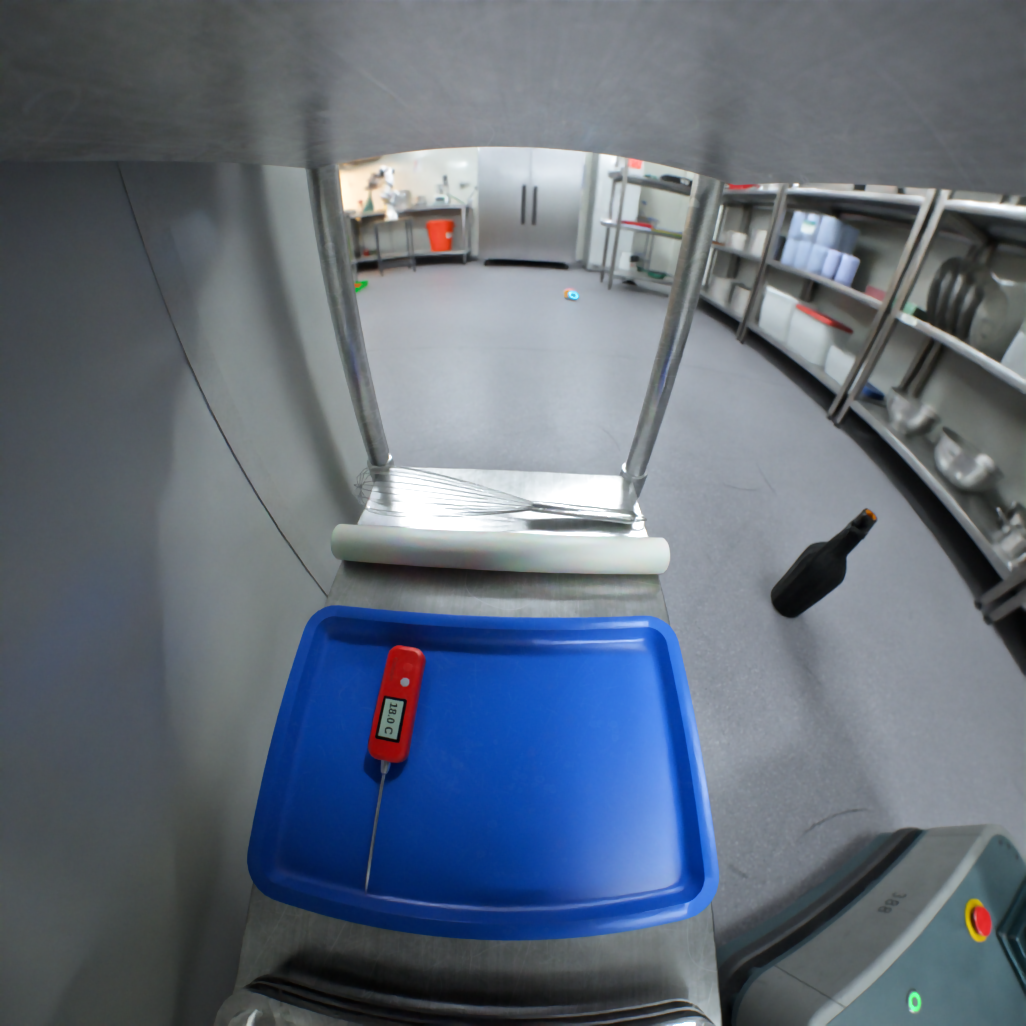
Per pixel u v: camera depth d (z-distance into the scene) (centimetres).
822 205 135.8
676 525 88.9
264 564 34.6
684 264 33.8
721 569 78.9
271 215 25.7
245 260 24.5
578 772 26.4
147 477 18.4
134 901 8.8
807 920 21.0
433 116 13.9
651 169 350.1
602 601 42.6
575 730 29.2
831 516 94.6
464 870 19.8
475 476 58.1
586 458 107.1
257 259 26.1
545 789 25.3
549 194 335.3
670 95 9.0
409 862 19.8
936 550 84.4
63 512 11.4
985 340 66.1
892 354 133.5
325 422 47.3
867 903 17.8
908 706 48.5
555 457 106.7
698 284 34.9
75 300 9.8
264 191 23.2
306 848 19.0
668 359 42.8
